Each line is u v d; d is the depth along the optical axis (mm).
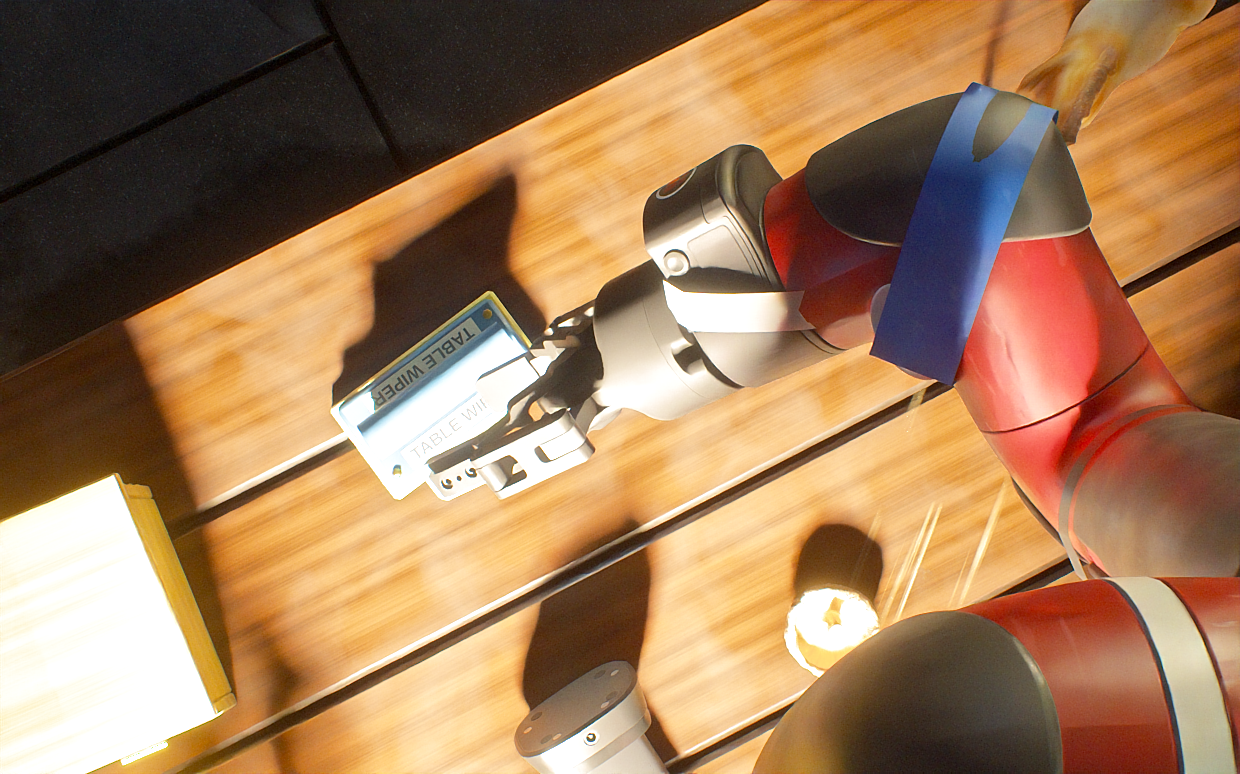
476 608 1111
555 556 1115
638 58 1910
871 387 1129
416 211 1126
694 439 1123
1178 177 1146
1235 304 1141
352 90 1897
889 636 445
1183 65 1151
